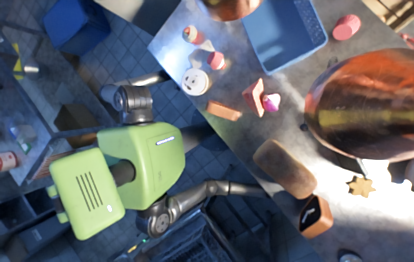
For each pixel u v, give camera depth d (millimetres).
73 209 360
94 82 2283
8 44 1603
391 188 628
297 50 658
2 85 1428
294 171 610
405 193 617
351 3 595
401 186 618
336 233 705
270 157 630
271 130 732
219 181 929
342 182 675
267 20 677
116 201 406
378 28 581
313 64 653
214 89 786
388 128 199
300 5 606
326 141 298
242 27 715
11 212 2523
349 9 599
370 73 224
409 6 666
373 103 208
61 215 371
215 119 804
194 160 1967
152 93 2025
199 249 1030
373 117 209
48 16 1956
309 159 701
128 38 2029
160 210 631
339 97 249
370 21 585
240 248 1697
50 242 2678
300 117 691
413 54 218
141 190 555
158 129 656
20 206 2424
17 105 1406
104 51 2164
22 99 1375
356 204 669
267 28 681
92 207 378
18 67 2718
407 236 632
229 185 924
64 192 359
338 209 691
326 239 720
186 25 788
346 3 599
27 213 2391
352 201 672
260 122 742
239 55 733
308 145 695
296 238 1307
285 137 718
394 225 640
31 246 2242
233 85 757
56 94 2191
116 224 2506
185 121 1938
